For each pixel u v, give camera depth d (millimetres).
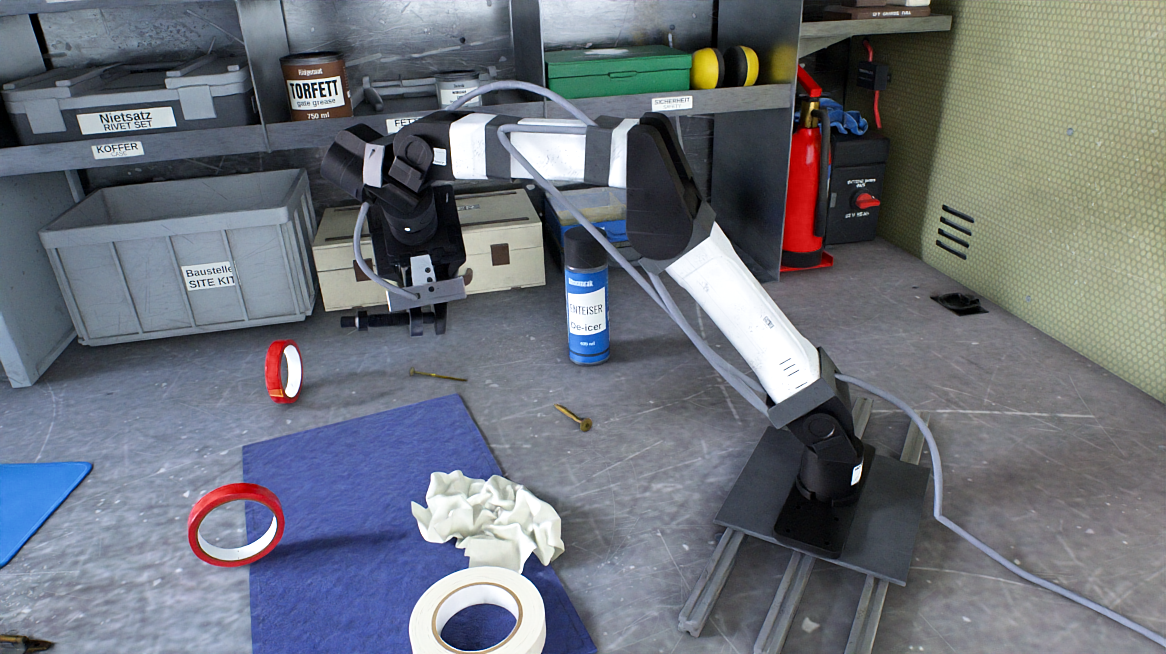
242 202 1455
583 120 669
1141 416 955
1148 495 818
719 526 807
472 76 1210
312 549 792
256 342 1252
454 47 1446
